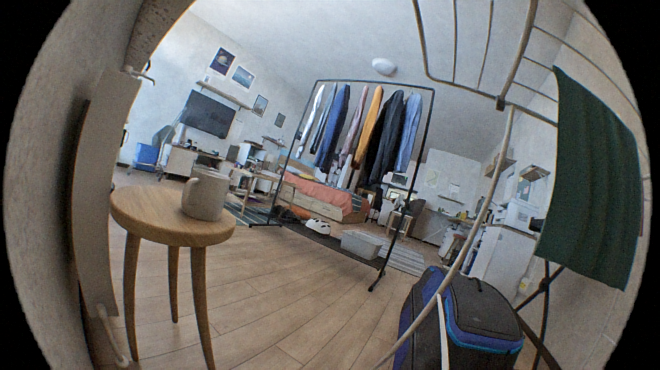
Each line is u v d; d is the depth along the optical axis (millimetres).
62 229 140
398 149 1371
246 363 416
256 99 3529
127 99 190
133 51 370
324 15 1761
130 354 216
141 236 185
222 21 1987
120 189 231
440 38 1523
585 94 95
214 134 2971
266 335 572
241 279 876
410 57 2094
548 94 1009
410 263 2241
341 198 3857
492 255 1339
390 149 1281
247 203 1986
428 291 687
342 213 3782
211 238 262
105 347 166
